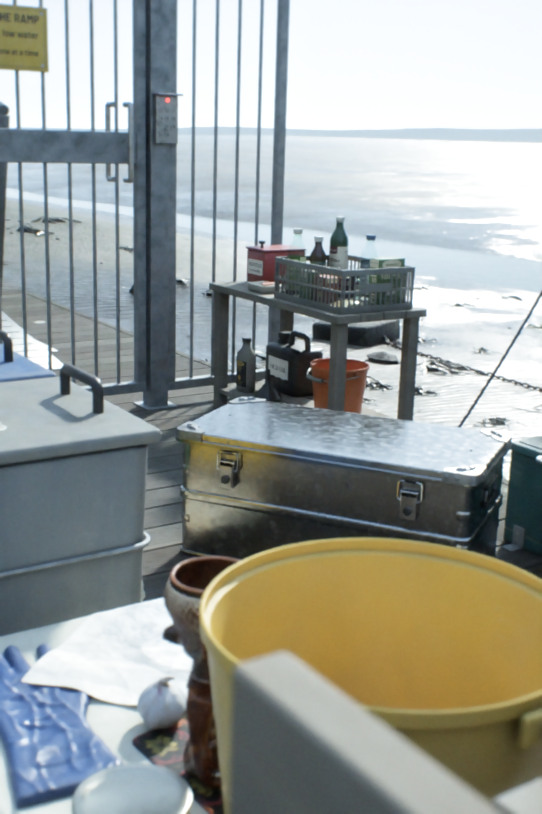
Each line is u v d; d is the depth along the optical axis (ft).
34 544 4.318
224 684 2.231
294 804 0.991
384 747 0.931
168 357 14.084
